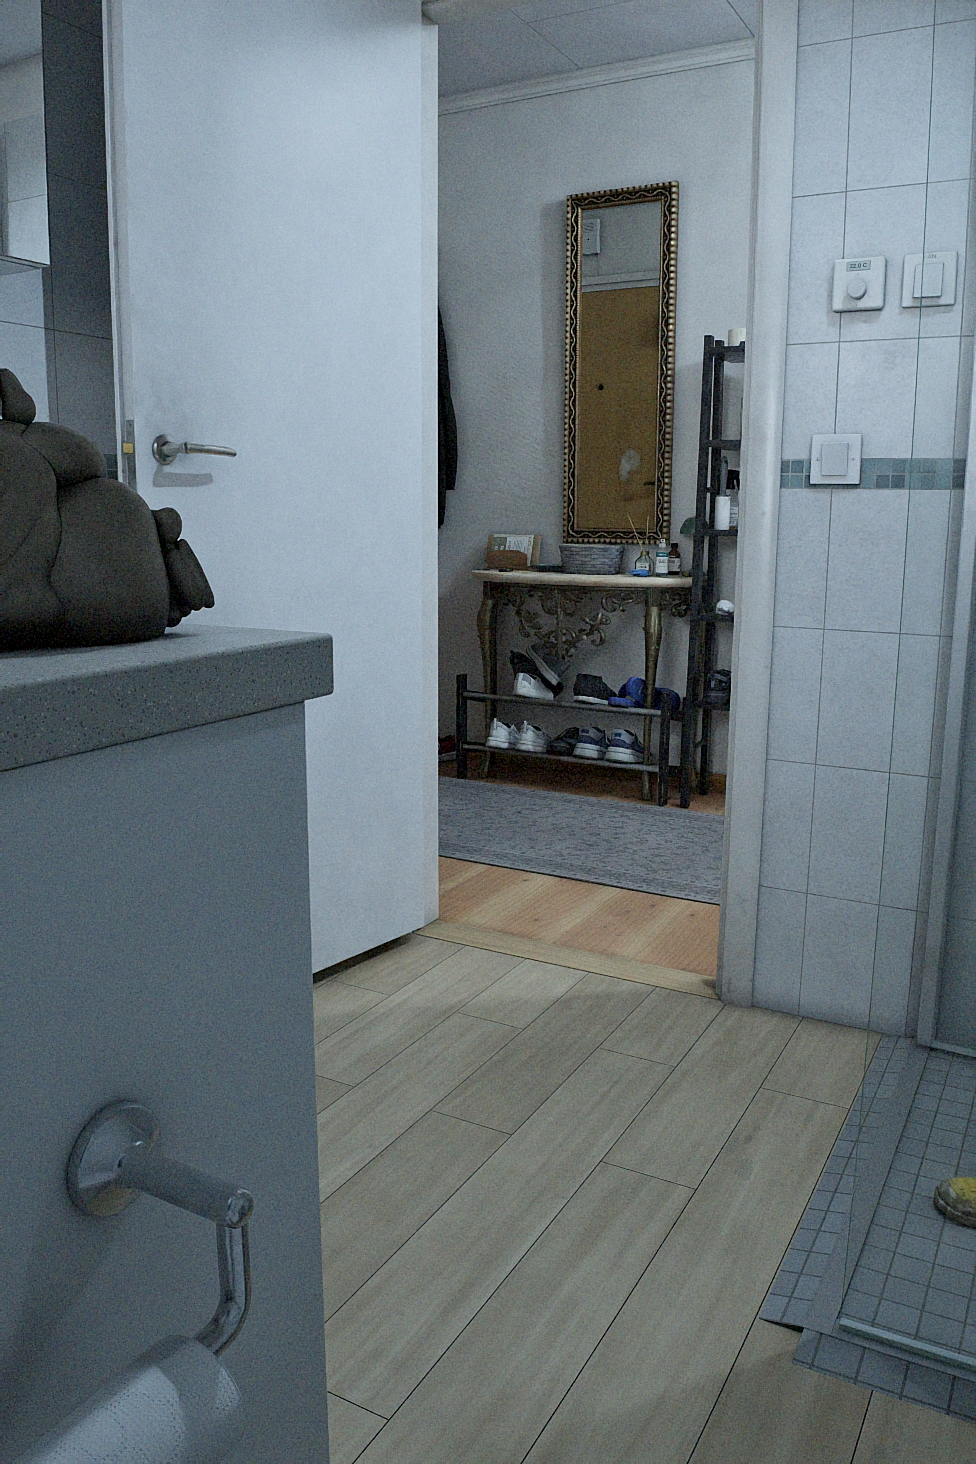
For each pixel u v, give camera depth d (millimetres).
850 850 2031
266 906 544
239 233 1863
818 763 2034
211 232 1818
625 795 3808
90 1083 453
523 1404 1181
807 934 2096
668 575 3780
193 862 495
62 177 1785
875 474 1903
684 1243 1455
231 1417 406
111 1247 471
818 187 1869
